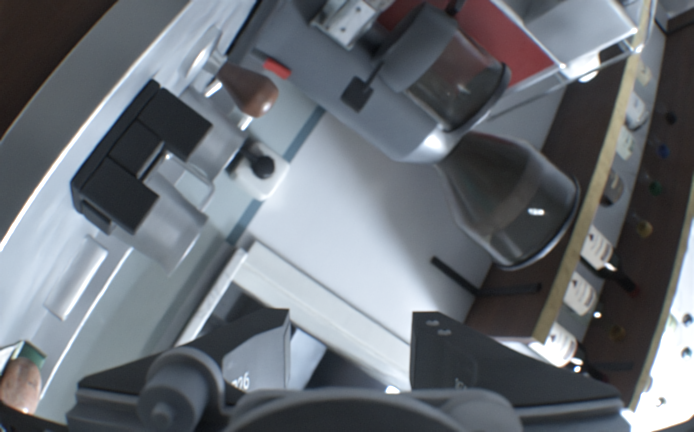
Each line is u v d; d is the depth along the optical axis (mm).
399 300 1081
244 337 160
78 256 699
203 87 912
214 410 112
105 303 854
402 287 1089
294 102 1065
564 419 112
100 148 377
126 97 365
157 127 398
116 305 862
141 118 394
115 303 861
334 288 1030
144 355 865
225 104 990
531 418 112
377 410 83
